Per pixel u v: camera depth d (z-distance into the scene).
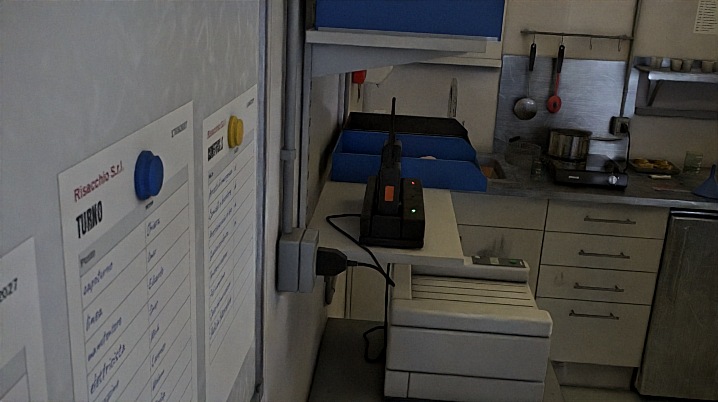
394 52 1.181
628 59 3.218
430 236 1.274
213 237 0.608
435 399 1.670
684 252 2.772
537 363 1.625
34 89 0.293
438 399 1.670
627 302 2.937
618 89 3.251
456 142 1.797
